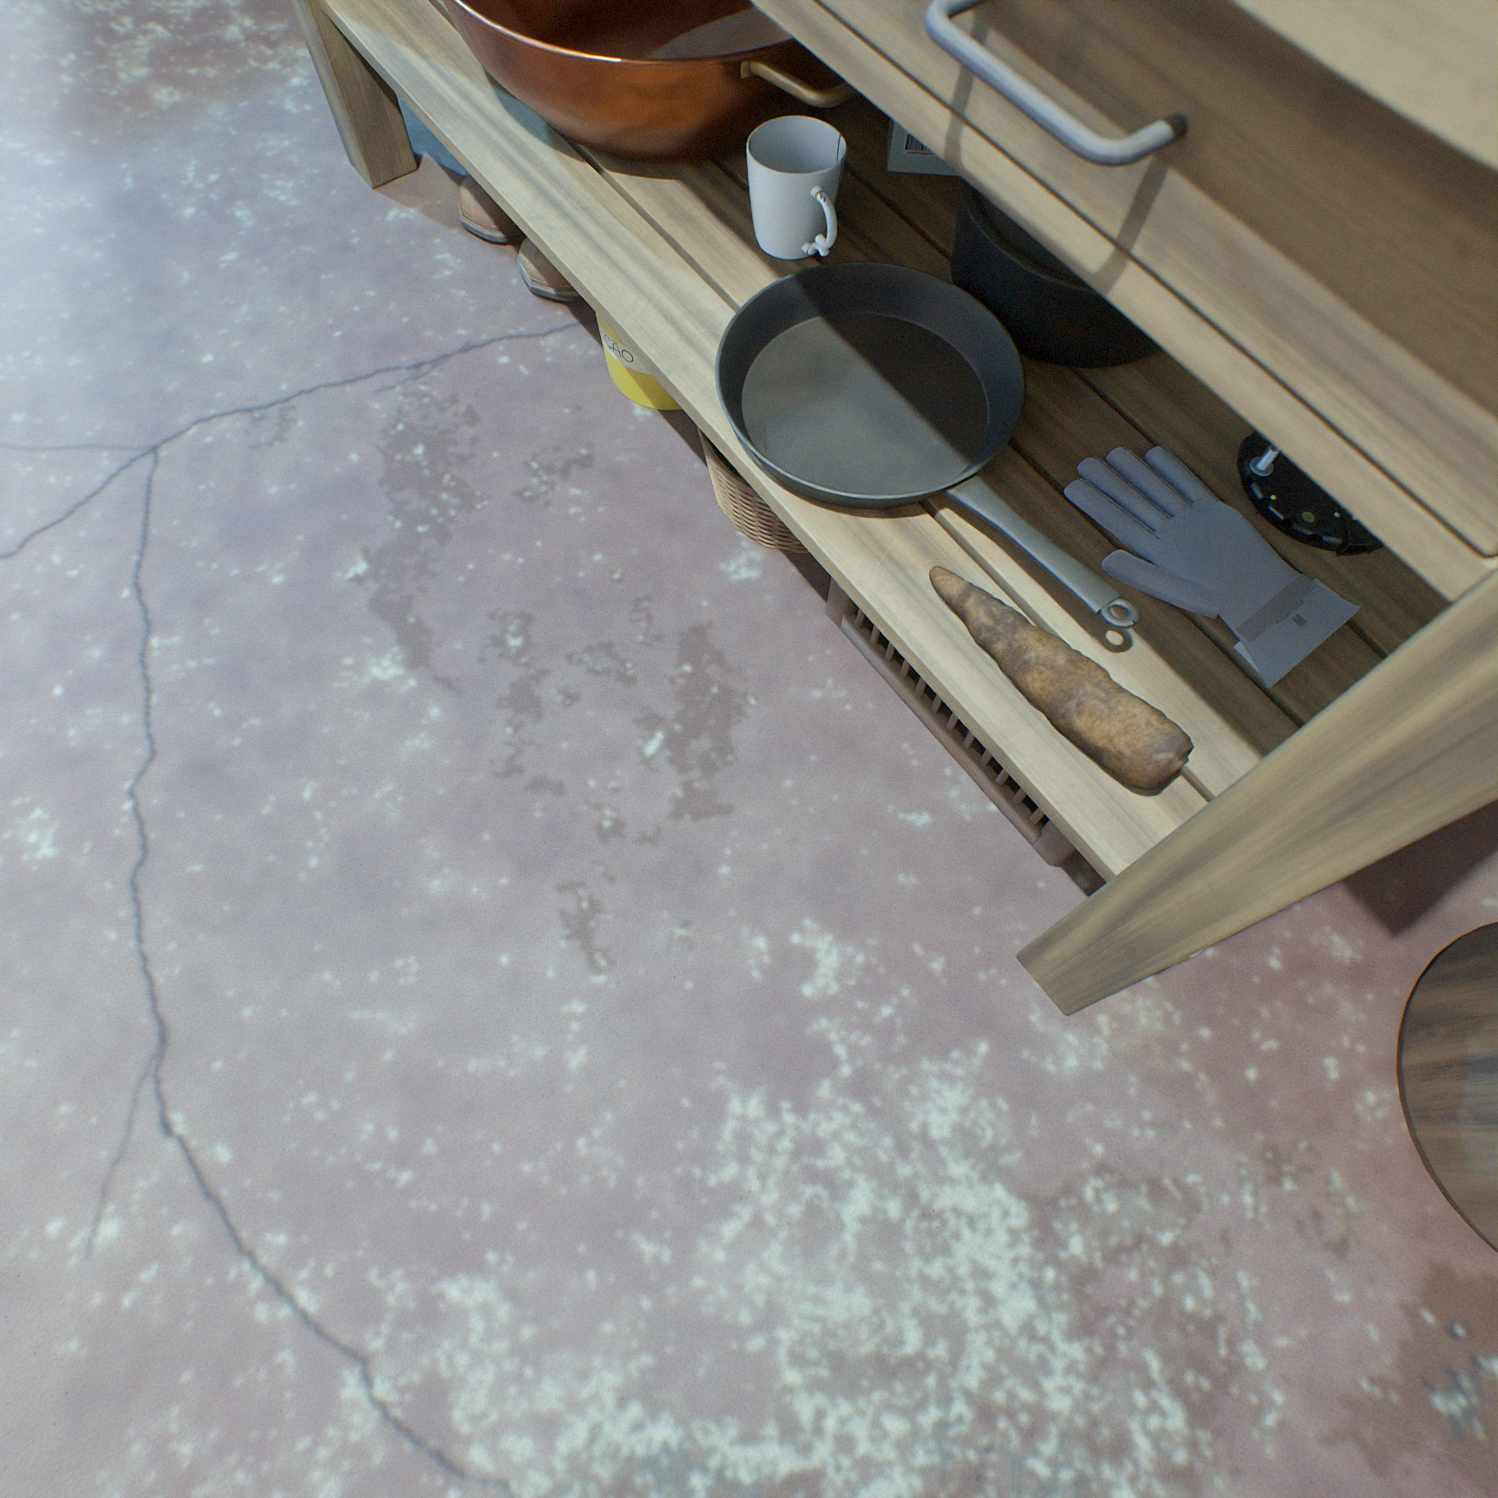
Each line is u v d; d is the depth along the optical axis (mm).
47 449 1171
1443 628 385
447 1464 791
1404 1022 924
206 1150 878
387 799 1008
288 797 1007
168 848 984
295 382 1214
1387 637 820
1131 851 745
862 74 484
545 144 1034
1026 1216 869
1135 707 727
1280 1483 797
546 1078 907
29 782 1009
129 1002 926
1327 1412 816
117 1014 922
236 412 1195
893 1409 810
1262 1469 800
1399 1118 903
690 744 1036
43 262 1286
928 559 842
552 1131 890
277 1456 792
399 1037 919
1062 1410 811
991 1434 804
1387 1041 930
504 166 1020
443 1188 870
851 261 912
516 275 1287
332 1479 786
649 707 1052
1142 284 419
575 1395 811
